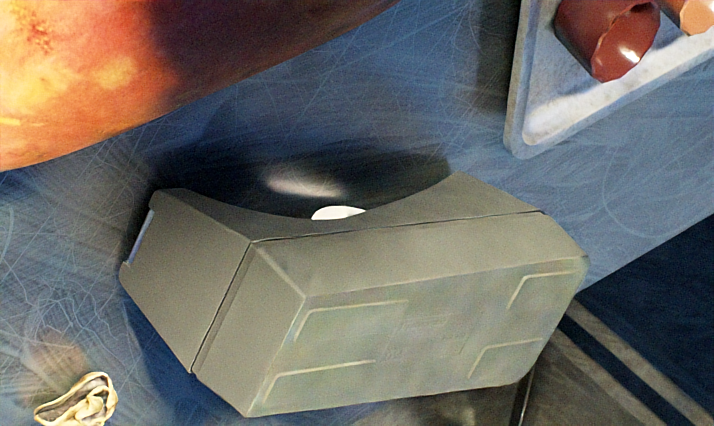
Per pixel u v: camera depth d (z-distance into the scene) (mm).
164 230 460
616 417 2331
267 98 472
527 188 614
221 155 474
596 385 2340
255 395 444
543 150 575
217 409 562
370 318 458
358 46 486
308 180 512
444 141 553
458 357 514
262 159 489
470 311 500
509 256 505
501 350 530
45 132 341
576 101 583
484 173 585
